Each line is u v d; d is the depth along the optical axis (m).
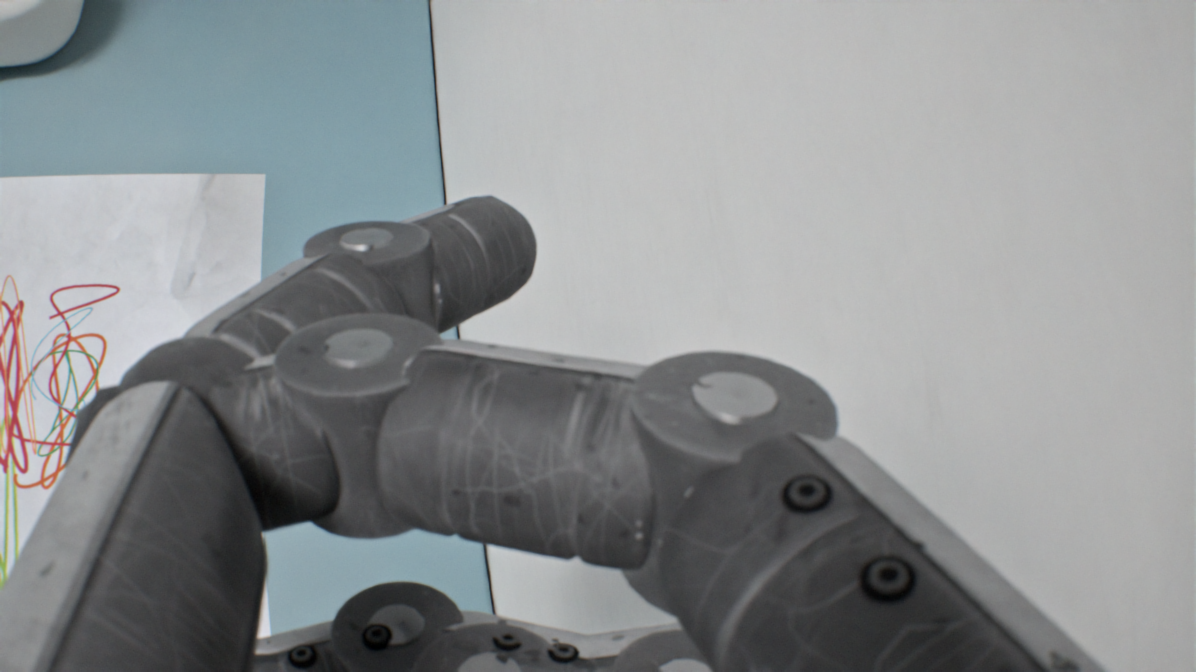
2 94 0.333
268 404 0.065
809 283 0.129
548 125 0.249
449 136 0.395
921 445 0.106
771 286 0.139
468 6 0.349
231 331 0.073
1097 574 0.077
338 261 0.089
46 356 0.311
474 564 0.353
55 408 0.307
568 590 0.254
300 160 0.380
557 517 0.064
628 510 0.062
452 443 0.065
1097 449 0.078
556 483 0.063
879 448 0.114
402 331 0.075
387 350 0.071
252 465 0.064
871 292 0.114
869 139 0.112
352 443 0.067
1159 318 0.070
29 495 0.292
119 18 0.366
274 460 0.064
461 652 0.085
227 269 0.353
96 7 0.363
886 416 0.113
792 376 0.069
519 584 0.312
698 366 0.070
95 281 0.329
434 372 0.068
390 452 0.066
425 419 0.066
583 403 0.065
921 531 0.050
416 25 0.425
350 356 0.070
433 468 0.065
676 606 0.058
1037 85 0.082
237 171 0.367
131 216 0.343
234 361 0.069
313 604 0.324
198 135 0.365
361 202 0.385
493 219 0.110
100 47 0.358
